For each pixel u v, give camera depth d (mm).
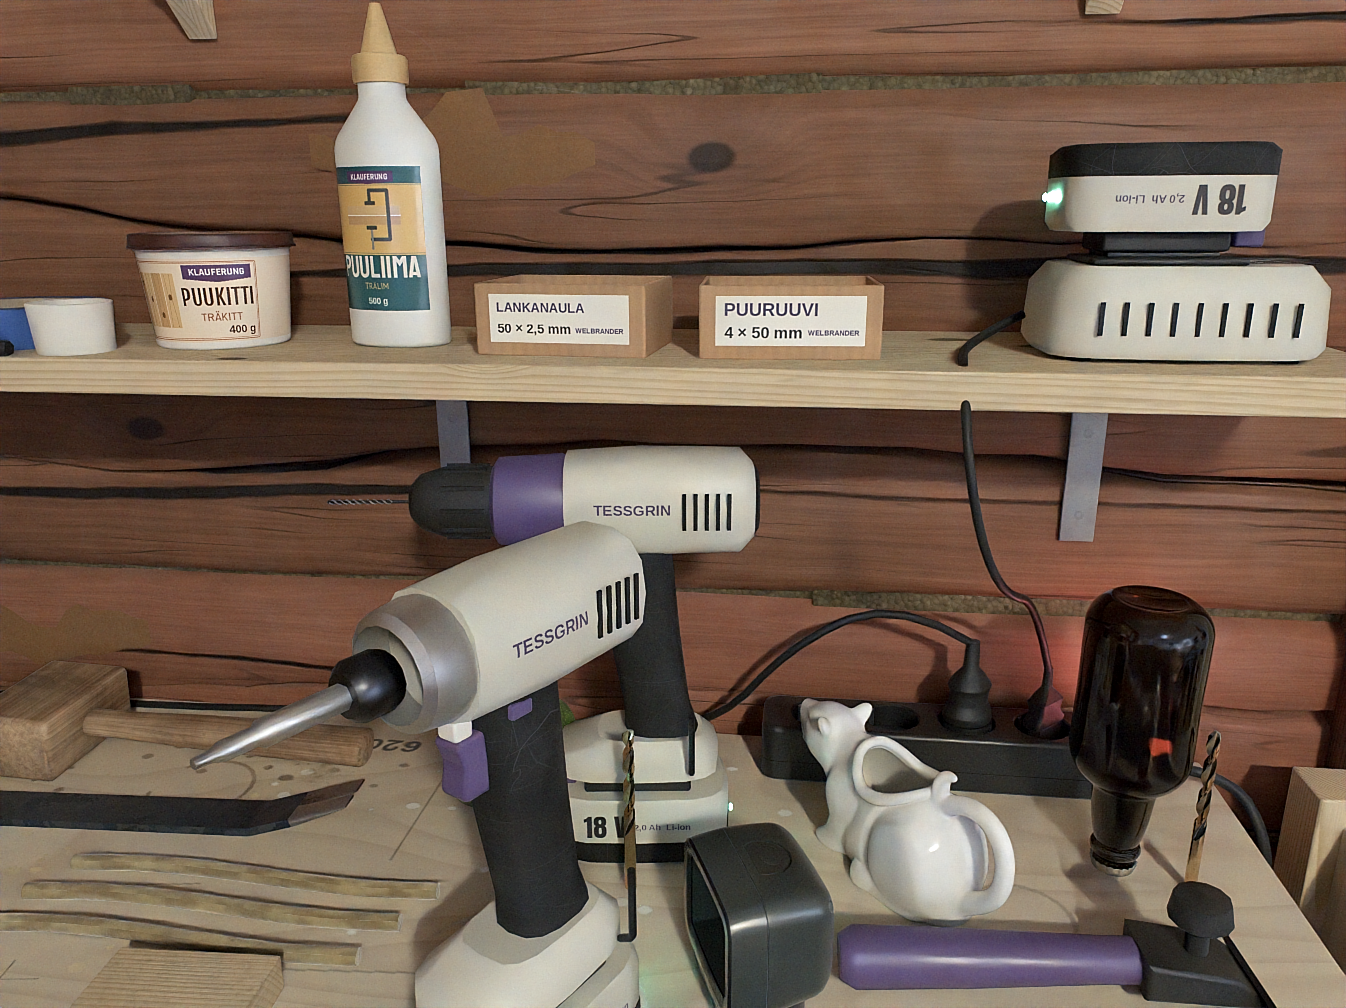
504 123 717
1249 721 776
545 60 702
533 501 590
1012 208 689
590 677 833
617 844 646
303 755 759
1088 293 556
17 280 800
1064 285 565
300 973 561
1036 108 671
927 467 747
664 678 635
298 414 800
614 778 639
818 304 575
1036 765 717
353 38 714
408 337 640
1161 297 548
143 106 755
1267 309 543
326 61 723
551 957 462
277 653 866
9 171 774
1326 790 697
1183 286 546
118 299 793
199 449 821
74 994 547
